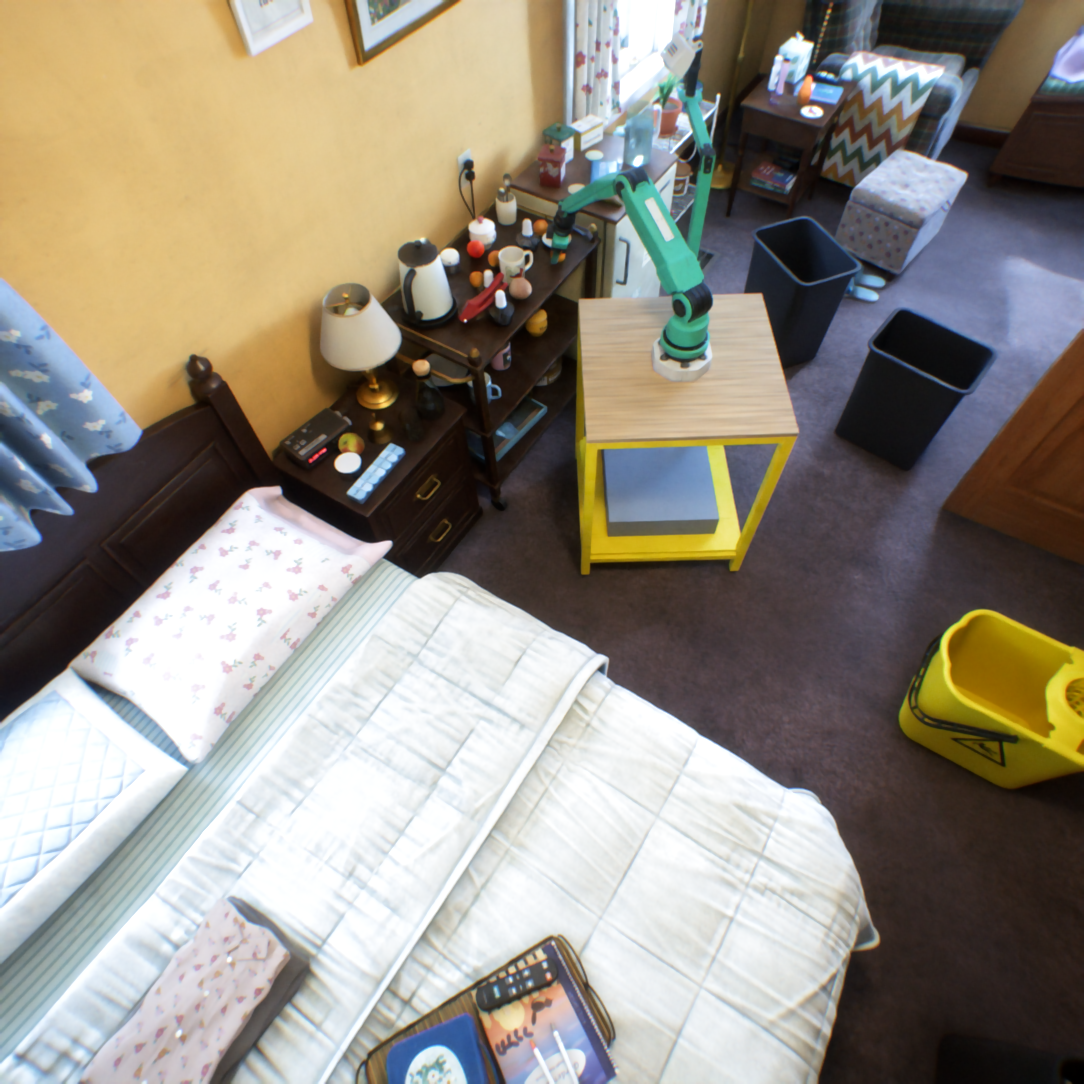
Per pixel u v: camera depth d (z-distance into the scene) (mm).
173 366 1764
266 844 1557
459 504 2566
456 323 2235
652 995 1415
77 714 1633
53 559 1646
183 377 1806
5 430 1343
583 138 2596
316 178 1877
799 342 3041
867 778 2225
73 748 1576
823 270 2978
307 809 1594
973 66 3723
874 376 2626
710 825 1590
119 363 1632
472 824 1570
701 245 3650
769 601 2561
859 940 1689
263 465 2103
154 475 1793
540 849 1569
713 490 2521
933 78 3255
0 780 1534
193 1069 1305
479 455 2688
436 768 1637
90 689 1715
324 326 1985
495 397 2441
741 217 3772
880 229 3303
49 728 1601
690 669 2427
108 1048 1326
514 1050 1333
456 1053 1306
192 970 1377
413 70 1990
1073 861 2093
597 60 2575
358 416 2247
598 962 1447
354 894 1501
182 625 1735
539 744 1656
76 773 1544
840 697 2367
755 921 1491
